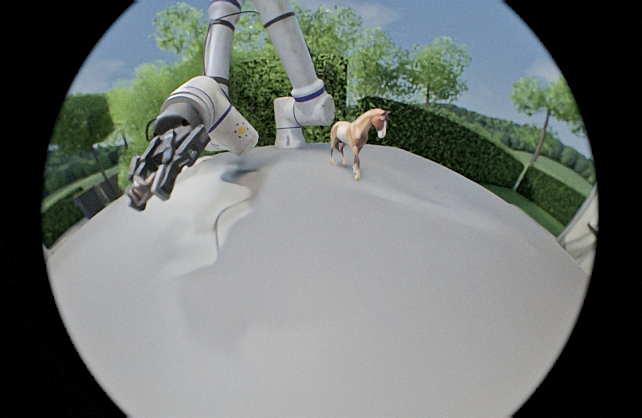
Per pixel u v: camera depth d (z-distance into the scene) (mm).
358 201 210
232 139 269
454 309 67
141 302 55
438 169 448
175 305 67
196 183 310
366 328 71
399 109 1708
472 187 308
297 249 132
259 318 76
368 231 153
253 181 287
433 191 254
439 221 164
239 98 1728
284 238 145
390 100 1675
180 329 54
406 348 55
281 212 185
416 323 68
